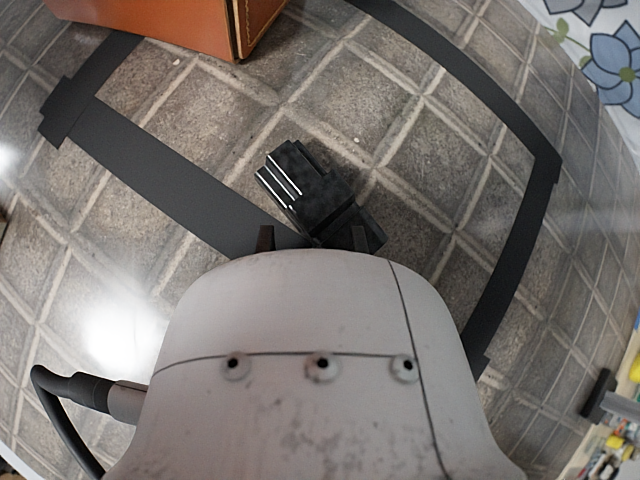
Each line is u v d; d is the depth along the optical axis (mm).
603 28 132
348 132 142
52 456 104
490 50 164
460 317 152
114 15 99
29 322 109
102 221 120
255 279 54
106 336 119
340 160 141
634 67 133
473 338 153
